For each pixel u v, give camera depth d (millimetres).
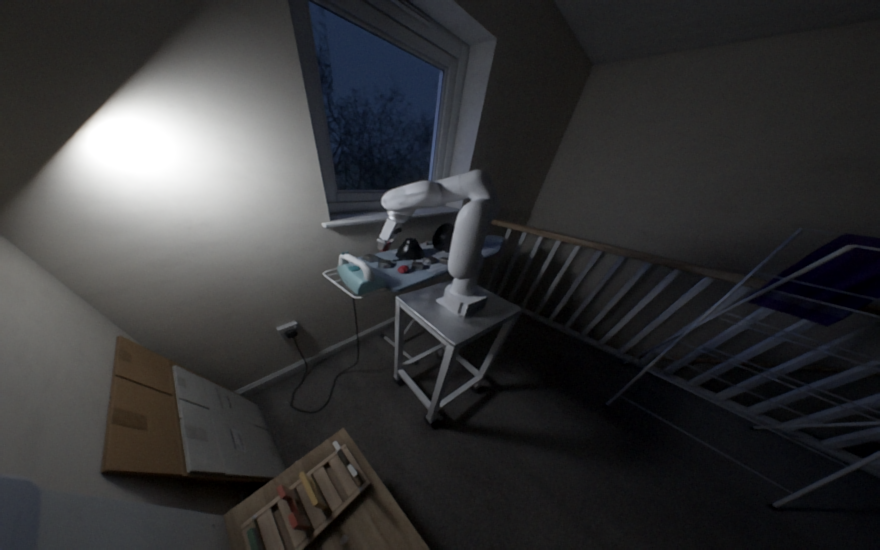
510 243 2538
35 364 375
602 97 1735
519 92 1300
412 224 1282
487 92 1138
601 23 1241
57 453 330
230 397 905
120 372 540
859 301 827
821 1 977
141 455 441
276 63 596
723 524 846
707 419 1232
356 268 838
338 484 604
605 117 1769
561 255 2431
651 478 959
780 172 1368
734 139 1426
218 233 705
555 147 2006
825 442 1123
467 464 947
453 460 956
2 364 331
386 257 1094
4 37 374
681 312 1957
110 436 417
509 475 925
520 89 1292
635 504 876
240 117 604
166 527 379
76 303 554
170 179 579
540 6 1077
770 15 1077
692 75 1431
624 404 1272
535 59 1245
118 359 563
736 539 812
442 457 962
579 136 1921
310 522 533
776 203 1421
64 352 441
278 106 643
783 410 1788
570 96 1711
